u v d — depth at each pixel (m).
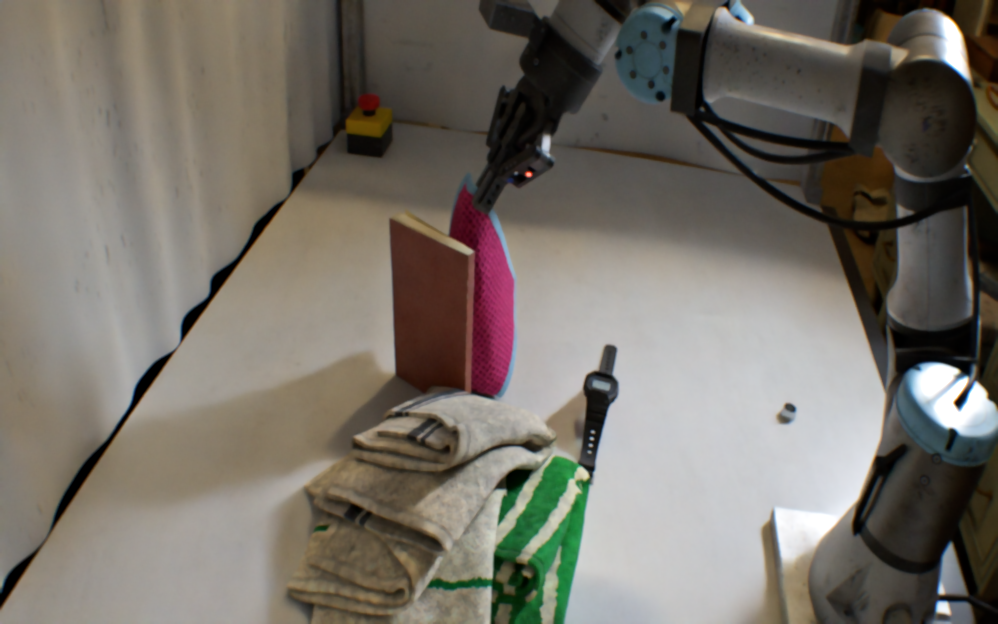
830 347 0.978
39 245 0.641
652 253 1.129
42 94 0.615
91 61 0.691
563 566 0.672
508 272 0.859
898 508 0.563
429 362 0.840
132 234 0.799
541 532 0.673
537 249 1.118
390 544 0.651
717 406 0.879
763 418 0.867
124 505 0.711
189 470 0.754
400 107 1.436
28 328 0.640
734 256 1.139
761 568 0.704
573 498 0.720
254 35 1.034
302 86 1.217
